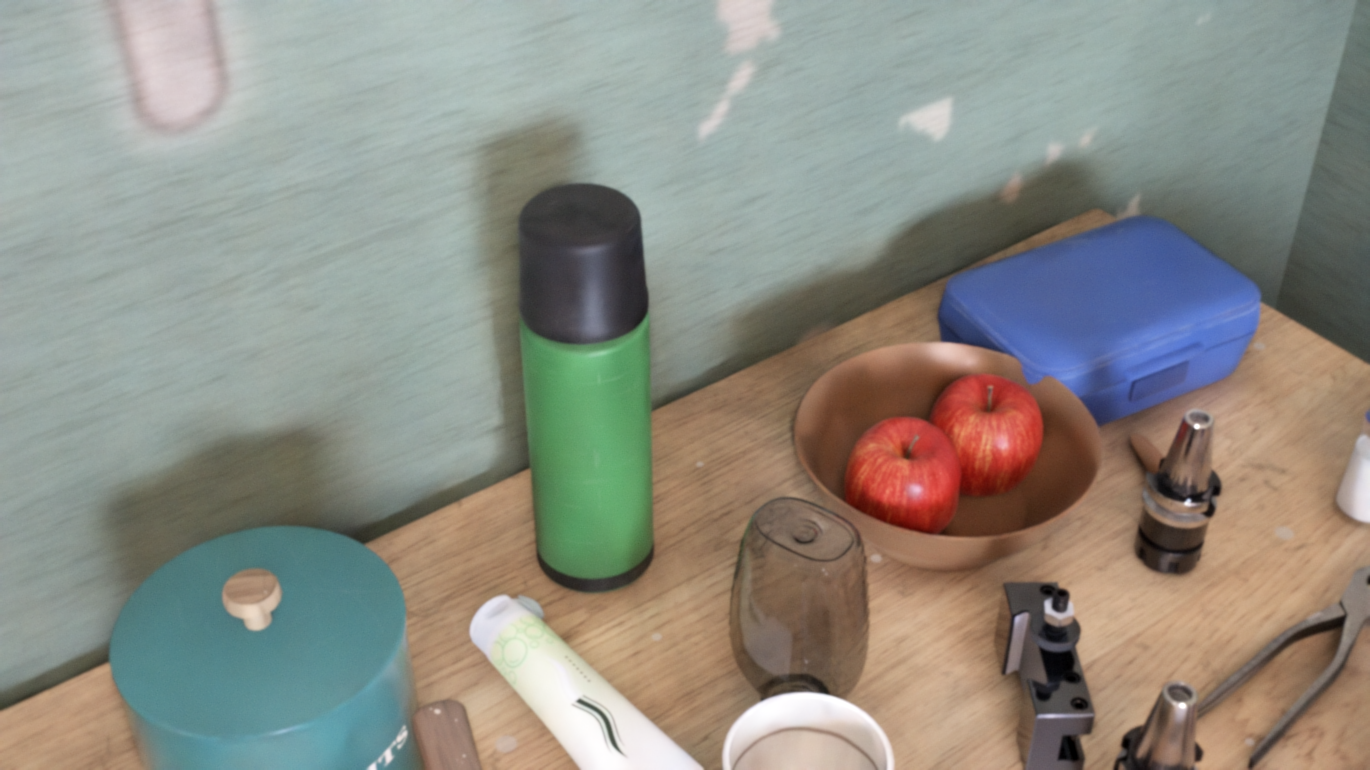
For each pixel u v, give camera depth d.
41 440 0.947
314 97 0.941
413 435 1.118
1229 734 0.987
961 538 1.021
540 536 1.068
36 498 0.964
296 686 0.847
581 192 0.954
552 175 1.076
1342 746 0.980
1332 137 1.640
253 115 0.923
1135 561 1.099
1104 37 1.356
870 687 1.015
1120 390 1.182
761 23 1.119
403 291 1.050
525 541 1.114
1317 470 1.170
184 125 0.901
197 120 0.904
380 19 0.941
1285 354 1.273
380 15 0.939
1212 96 1.497
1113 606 1.068
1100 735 0.986
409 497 1.145
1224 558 1.101
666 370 1.239
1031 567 1.095
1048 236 1.399
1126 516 1.133
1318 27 1.545
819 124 1.204
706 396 1.233
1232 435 1.199
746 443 1.192
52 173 0.869
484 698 1.008
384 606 0.892
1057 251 1.248
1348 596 1.045
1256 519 1.131
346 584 0.903
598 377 0.966
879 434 1.077
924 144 1.287
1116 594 1.076
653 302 1.193
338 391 1.060
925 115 1.270
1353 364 1.264
